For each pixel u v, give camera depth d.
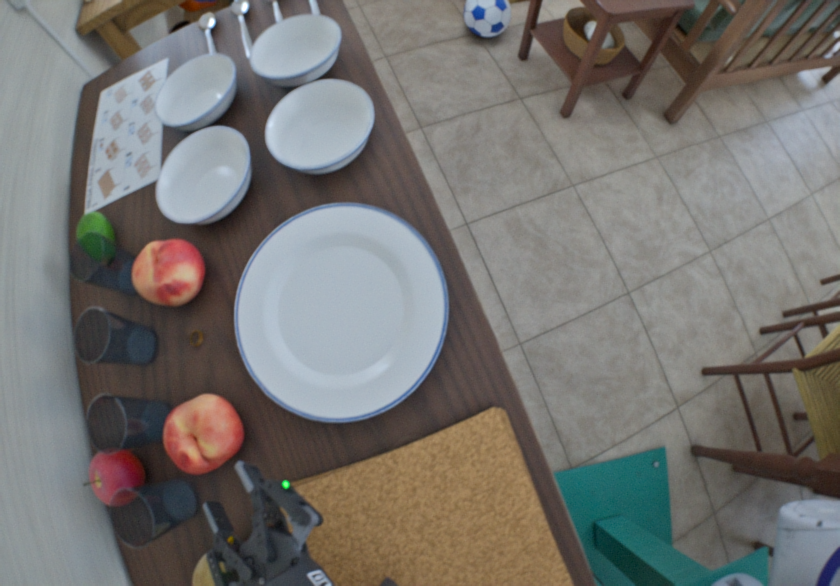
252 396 0.428
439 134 1.451
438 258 0.472
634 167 1.418
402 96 1.506
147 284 0.390
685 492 1.087
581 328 1.249
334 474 0.390
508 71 1.546
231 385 0.431
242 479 0.314
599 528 1.023
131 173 0.515
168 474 0.398
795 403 1.150
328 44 0.555
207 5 1.130
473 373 0.436
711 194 1.391
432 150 1.432
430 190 0.497
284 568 0.255
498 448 0.398
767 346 1.216
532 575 0.357
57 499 0.318
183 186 0.488
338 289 0.441
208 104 0.539
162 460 0.403
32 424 0.327
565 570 0.357
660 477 1.095
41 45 0.466
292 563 0.258
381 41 1.602
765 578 0.495
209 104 0.539
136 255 0.477
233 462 0.406
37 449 0.320
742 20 0.910
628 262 1.310
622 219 1.355
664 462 1.109
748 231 1.348
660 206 1.372
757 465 0.791
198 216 0.477
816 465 0.601
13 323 0.346
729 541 1.023
